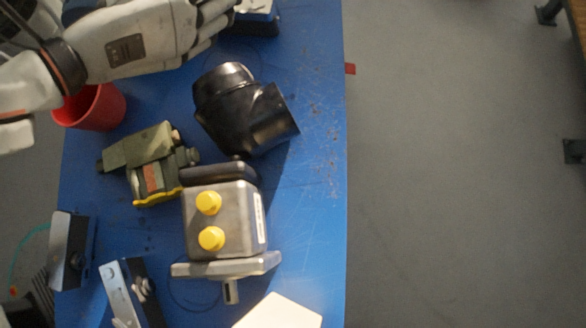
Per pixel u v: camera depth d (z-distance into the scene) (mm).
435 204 1172
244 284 480
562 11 1207
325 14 534
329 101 507
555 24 1196
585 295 1005
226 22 405
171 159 482
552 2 1117
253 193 420
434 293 1117
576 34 1000
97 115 481
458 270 1117
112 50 314
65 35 292
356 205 1216
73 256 464
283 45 535
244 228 382
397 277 1149
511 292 1067
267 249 484
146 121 549
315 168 493
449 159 1191
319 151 497
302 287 467
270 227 489
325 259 469
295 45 532
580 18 980
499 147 1166
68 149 567
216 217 388
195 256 385
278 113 433
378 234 1186
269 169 503
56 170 1442
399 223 1181
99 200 539
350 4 1357
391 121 1248
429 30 1286
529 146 1146
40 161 1468
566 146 1111
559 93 1156
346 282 1174
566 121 1133
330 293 460
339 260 466
